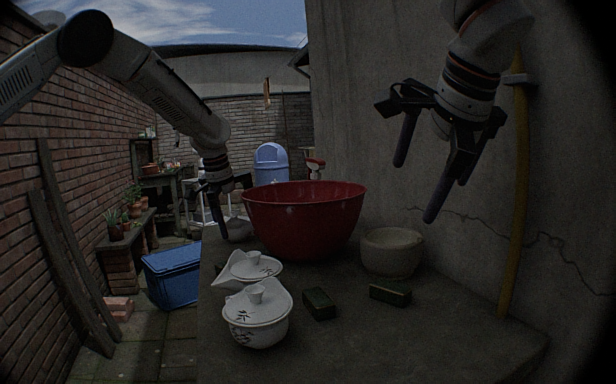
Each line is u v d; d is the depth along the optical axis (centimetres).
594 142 22.0
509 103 35.4
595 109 20.8
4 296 82.8
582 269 24.6
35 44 30.0
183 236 380.6
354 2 74.5
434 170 56.4
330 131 108.0
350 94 88.3
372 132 79.1
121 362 139.4
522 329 32.4
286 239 62.2
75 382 113.3
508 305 36.0
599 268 21.7
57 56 34.3
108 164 260.7
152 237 331.9
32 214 120.6
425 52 52.1
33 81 32.5
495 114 30.5
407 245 52.6
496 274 41.4
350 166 95.4
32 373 84.4
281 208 58.9
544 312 30.6
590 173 23.2
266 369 34.3
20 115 108.0
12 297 88.8
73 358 130.4
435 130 31.4
